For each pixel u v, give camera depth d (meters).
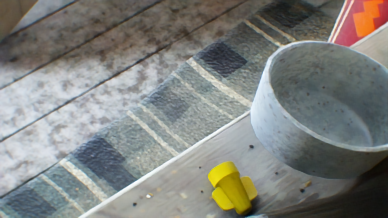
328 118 0.510
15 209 1.379
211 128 1.472
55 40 1.598
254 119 0.488
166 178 0.499
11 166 1.440
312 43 0.487
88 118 1.495
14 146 1.463
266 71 0.470
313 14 1.614
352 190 0.493
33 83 1.541
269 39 1.580
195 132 1.467
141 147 1.447
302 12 1.617
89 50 1.584
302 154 0.474
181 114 1.485
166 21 1.623
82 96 1.523
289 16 1.611
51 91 1.530
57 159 1.447
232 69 1.541
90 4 1.649
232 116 1.486
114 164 1.427
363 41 0.559
